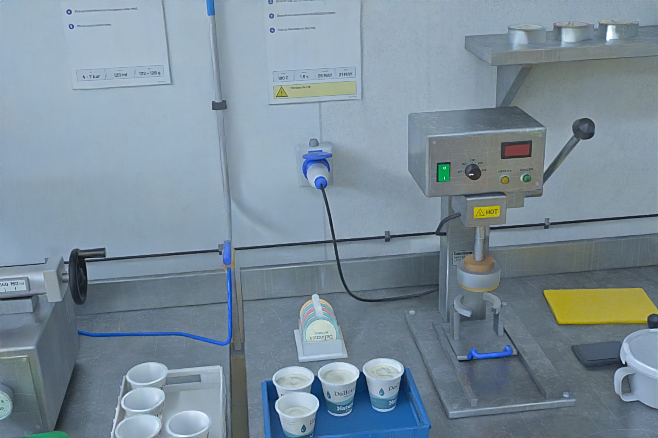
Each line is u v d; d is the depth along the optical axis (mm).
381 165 1892
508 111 1607
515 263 1952
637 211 2019
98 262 1897
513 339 1643
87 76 1732
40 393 1385
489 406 1460
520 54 1626
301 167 1820
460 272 1598
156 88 1763
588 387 1530
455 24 1789
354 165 1884
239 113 1806
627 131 1935
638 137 1944
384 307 1850
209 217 1889
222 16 1723
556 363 1610
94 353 1707
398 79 1820
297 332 1740
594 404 1480
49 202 1829
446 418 1456
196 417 1367
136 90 1759
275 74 1778
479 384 1525
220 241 1915
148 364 1509
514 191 1649
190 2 1705
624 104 1908
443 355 1624
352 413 1472
